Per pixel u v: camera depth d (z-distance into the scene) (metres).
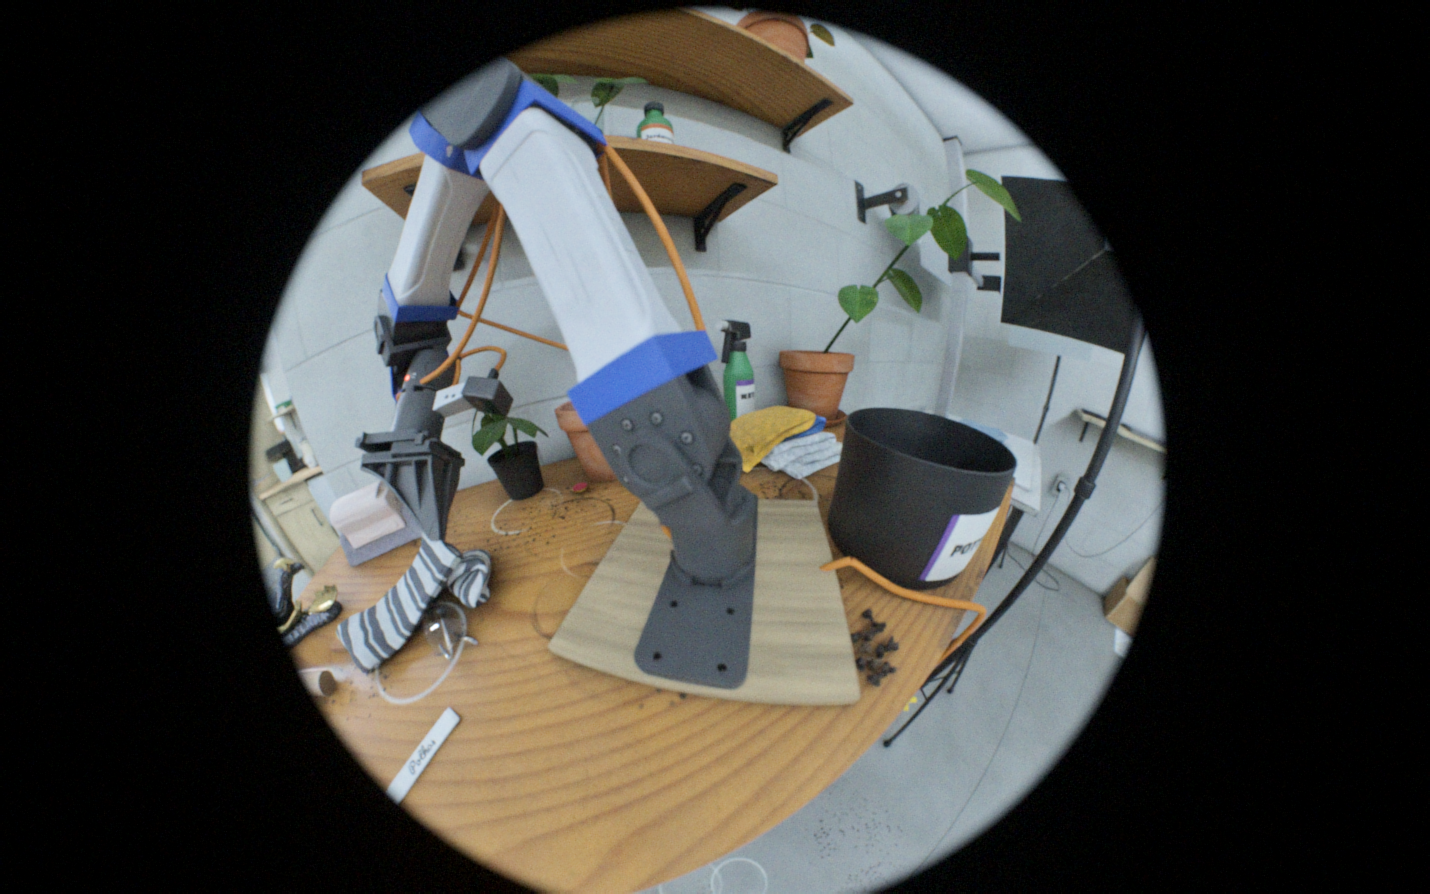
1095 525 0.599
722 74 0.199
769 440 0.356
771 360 0.609
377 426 0.262
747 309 0.526
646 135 0.221
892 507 0.163
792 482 0.344
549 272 0.110
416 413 0.174
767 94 0.245
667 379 0.116
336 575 0.158
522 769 0.076
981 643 0.680
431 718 0.082
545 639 0.157
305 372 0.149
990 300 0.918
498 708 0.104
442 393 0.197
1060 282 0.186
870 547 0.187
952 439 0.217
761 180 0.264
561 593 0.198
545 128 0.065
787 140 0.362
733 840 0.055
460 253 0.242
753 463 0.369
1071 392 0.661
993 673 0.553
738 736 0.104
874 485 0.174
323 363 0.169
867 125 0.406
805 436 0.402
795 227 0.488
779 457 0.366
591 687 0.129
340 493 0.240
